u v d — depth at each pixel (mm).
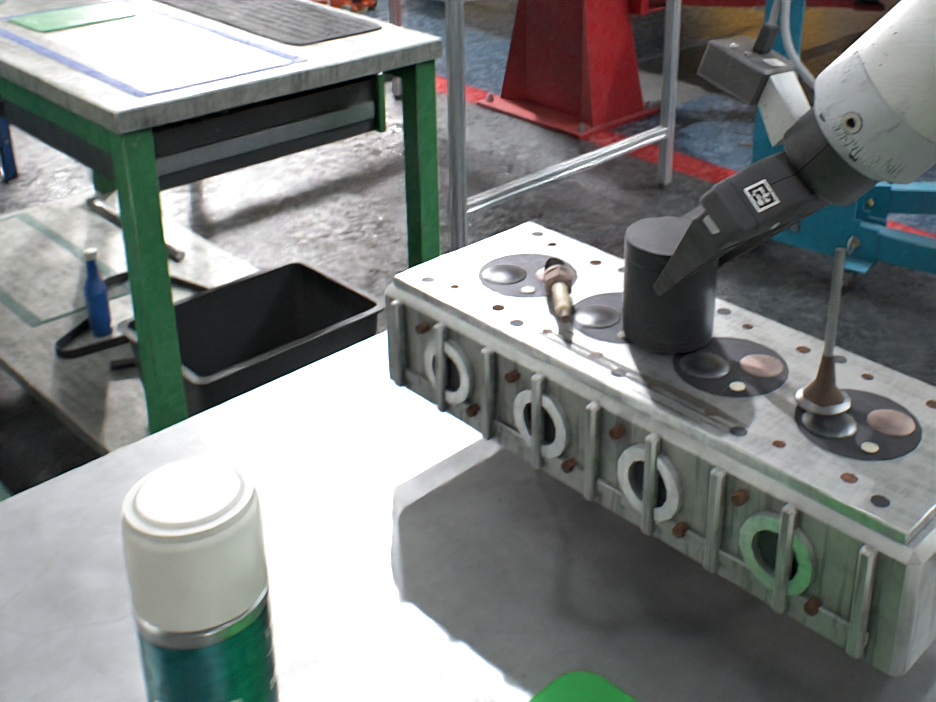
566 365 716
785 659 678
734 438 644
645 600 721
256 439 870
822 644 690
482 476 835
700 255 643
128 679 650
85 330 2358
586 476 710
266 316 2276
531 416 732
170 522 463
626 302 734
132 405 2107
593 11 4152
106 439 2006
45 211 2915
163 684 488
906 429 655
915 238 2988
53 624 688
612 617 706
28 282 2549
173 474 492
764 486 623
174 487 484
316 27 2029
